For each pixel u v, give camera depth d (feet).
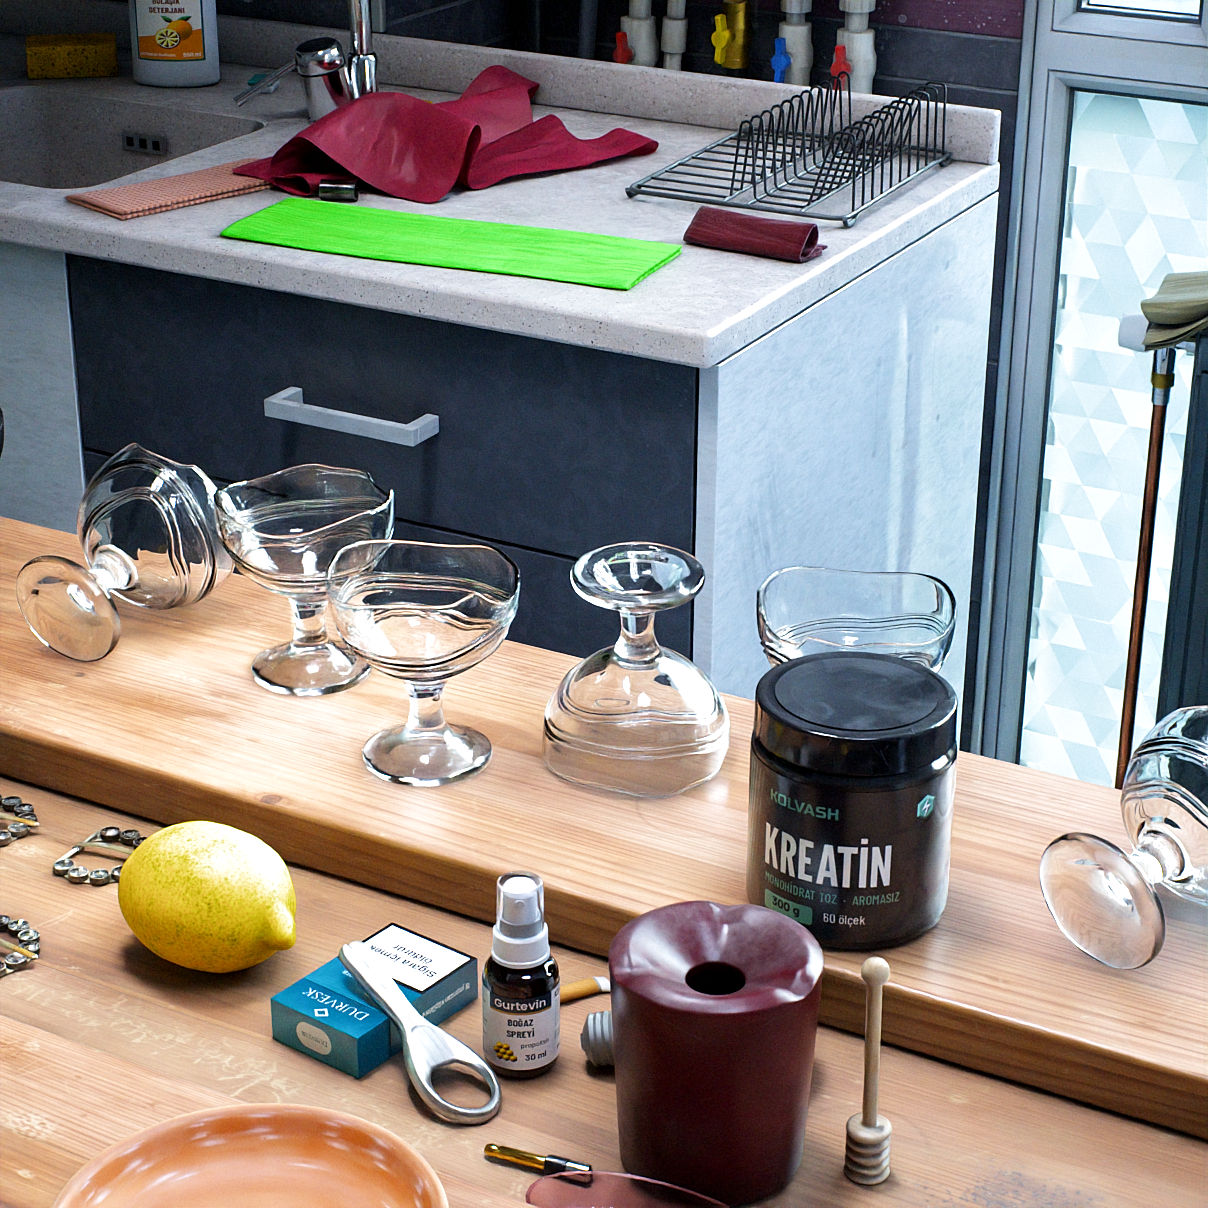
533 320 6.506
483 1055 3.938
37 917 4.306
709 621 6.654
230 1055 3.933
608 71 8.359
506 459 6.789
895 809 3.901
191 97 8.608
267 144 8.010
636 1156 3.611
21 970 4.153
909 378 7.566
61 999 4.075
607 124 8.286
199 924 4.020
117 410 7.420
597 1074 3.893
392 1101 3.825
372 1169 3.403
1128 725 8.920
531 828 4.366
